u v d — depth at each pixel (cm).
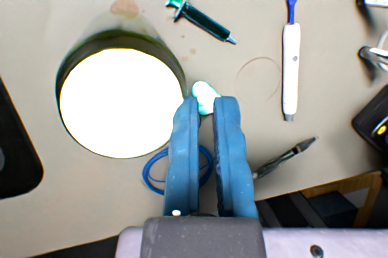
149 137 14.9
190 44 26.9
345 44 31.1
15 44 23.3
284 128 35.2
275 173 39.0
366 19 30.1
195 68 28.2
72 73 12.8
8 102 25.2
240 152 12.4
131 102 13.4
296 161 38.8
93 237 36.7
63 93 13.1
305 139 37.0
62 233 35.0
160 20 25.1
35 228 33.6
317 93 33.6
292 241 8.5
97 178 32.1
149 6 24.3
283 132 35.5
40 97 25.9
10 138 26.9
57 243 35.7
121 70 12.9
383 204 219.2
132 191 34.3
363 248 8.4
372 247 8.4
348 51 31.7
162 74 13.6
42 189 31.1
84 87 13.0
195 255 6.3
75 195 32.6
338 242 8.5
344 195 171.8
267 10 27.0
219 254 6.3
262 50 29.0
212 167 34.3
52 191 31.5
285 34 27.6
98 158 30.8
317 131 36.8
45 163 29.5
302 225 84.9
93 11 23.4
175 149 12.5
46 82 25.4
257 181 38.9
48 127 27.6
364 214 188.8
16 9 22.0
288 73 29.5
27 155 28.2
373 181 171.8
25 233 33.6
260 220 190.8
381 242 8.5
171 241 6.5
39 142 28.2
